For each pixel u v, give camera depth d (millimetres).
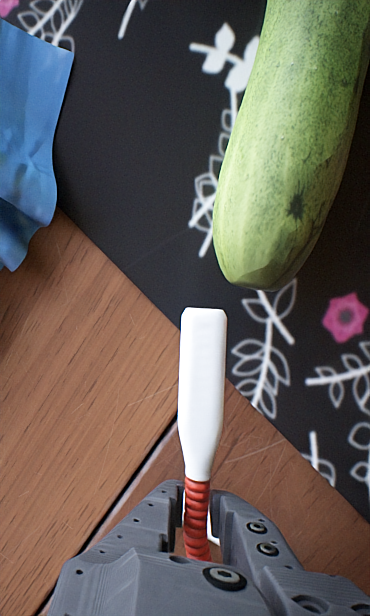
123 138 276
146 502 163
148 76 268
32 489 319
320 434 263
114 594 110
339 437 260
